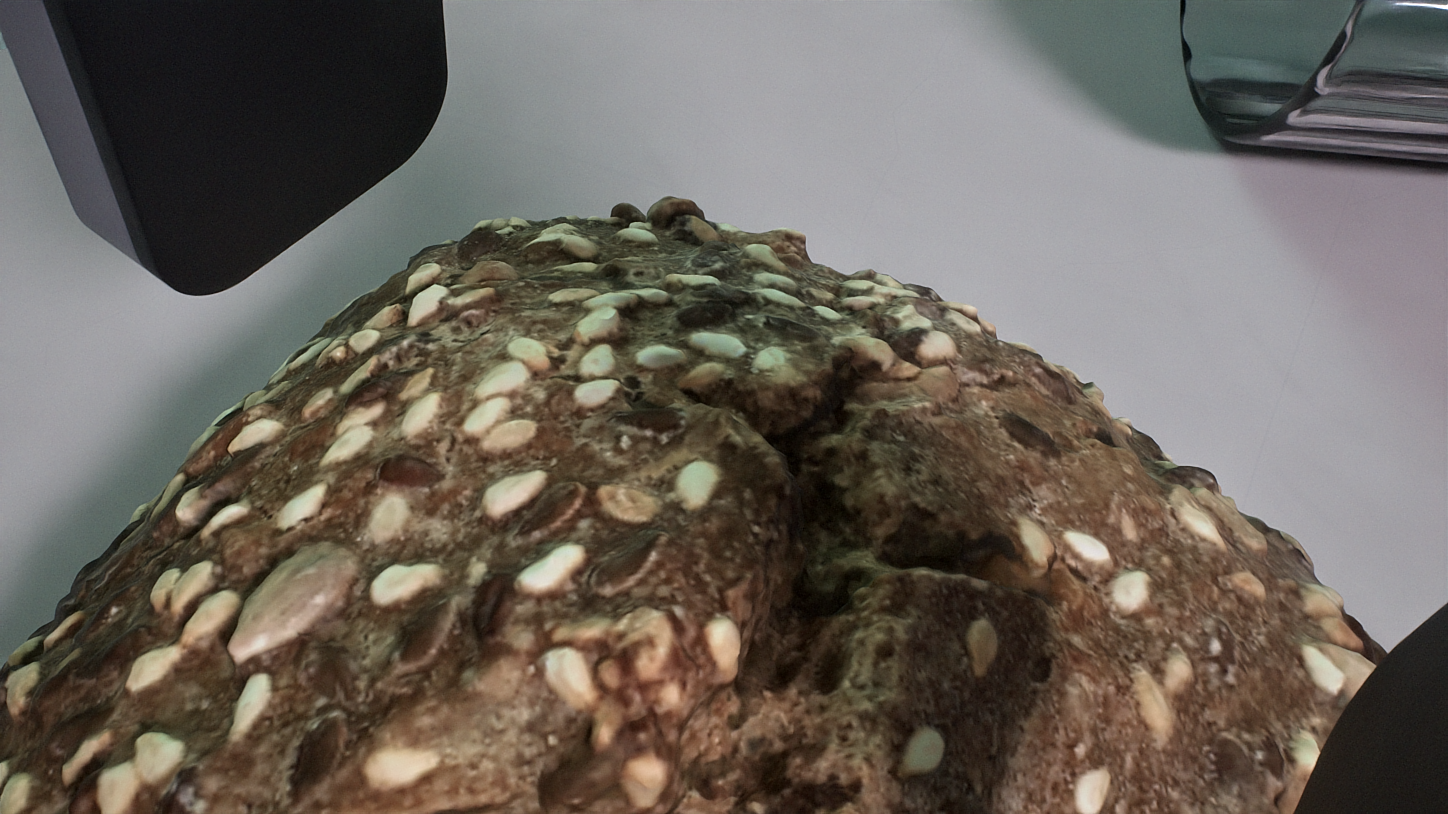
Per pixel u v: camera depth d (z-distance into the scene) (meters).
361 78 0.073
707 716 0.075
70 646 0.086
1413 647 0.060
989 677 0.081
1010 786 0.080
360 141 0.076
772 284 0.106
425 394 0.091
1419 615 0.133
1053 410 0.106
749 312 0.102
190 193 0.067
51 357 0.142
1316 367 0.155
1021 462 0.097
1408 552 0.138
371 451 0.089
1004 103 0.185
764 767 0.076
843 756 0.074
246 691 0.076
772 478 0.082
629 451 0.086
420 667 0.074
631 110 0.177
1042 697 0.083
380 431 0.090
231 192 0.069
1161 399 0.150
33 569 0.124
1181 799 0.084
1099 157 0.178
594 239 0.113
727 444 0.085
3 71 0.173
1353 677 0.096
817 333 0.099
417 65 0.077
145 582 0.088
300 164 0.073
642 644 0.072
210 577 0.083
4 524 0.127
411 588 0.079
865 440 0.091
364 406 0.091
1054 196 0.172
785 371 0.094
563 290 0.100
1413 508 0.142
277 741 0.073
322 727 0.073
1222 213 0.172
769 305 0.103
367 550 0.083
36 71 0.061
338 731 0.072
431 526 0.083
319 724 0.073
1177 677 0.089
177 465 0.134
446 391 0.091
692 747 0.074
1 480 0.131
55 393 0.138
